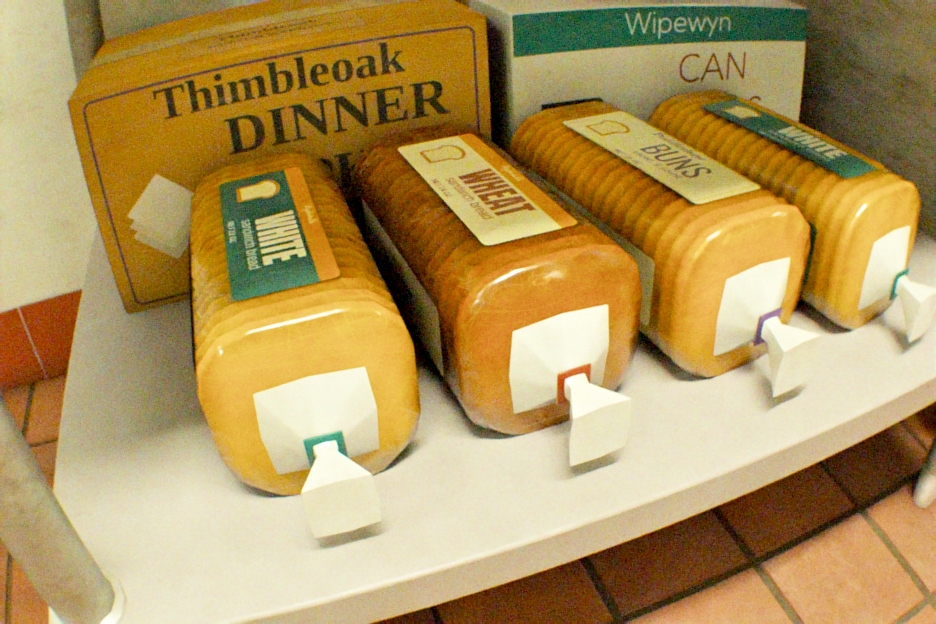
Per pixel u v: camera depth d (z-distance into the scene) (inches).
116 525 16.18
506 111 24.98
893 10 24.95
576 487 16.82
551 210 17.83
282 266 16.32
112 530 16.05
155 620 14.01
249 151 22.13
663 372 19.96
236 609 14.34
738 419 18.26
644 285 19.05
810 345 17.46
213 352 14.52
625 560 26.96
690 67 25.57
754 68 26.46
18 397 36.29
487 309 15.94
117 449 18.35
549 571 26.82
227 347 14.46
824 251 19.61
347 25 22.19
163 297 23.78
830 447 18.33
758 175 21.37
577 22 23.24
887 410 18.63
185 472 17.65
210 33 23.65
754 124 22.57
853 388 18.84
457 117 23.87
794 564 25.85
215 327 14.92
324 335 15.00
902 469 29.01
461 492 16.89
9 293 34.14
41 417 34.87
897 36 25.41
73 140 31.40
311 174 20.92
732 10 24.69
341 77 21.82
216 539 15.91
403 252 19.21
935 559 24.54
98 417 19.42
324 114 22.31
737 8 24.70
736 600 24.90
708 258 17.23
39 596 25.51
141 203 21.73
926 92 24.93
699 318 18.04
